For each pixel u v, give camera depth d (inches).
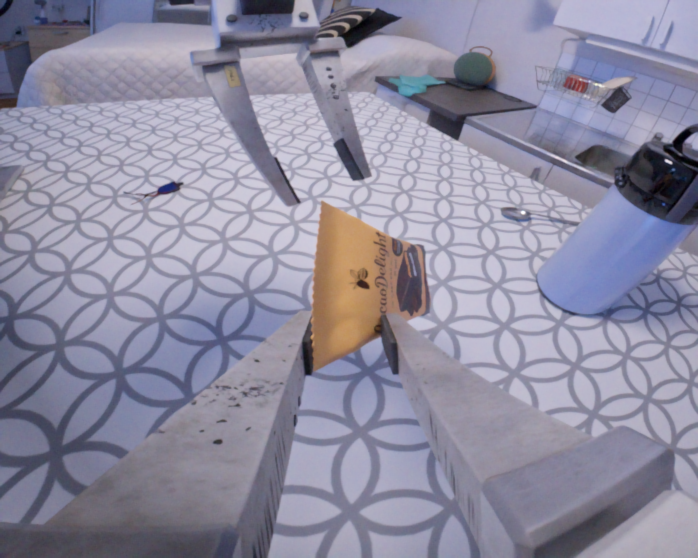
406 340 2.51
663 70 46.56
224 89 4.40
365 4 100.27
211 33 44.58
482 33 69.19
